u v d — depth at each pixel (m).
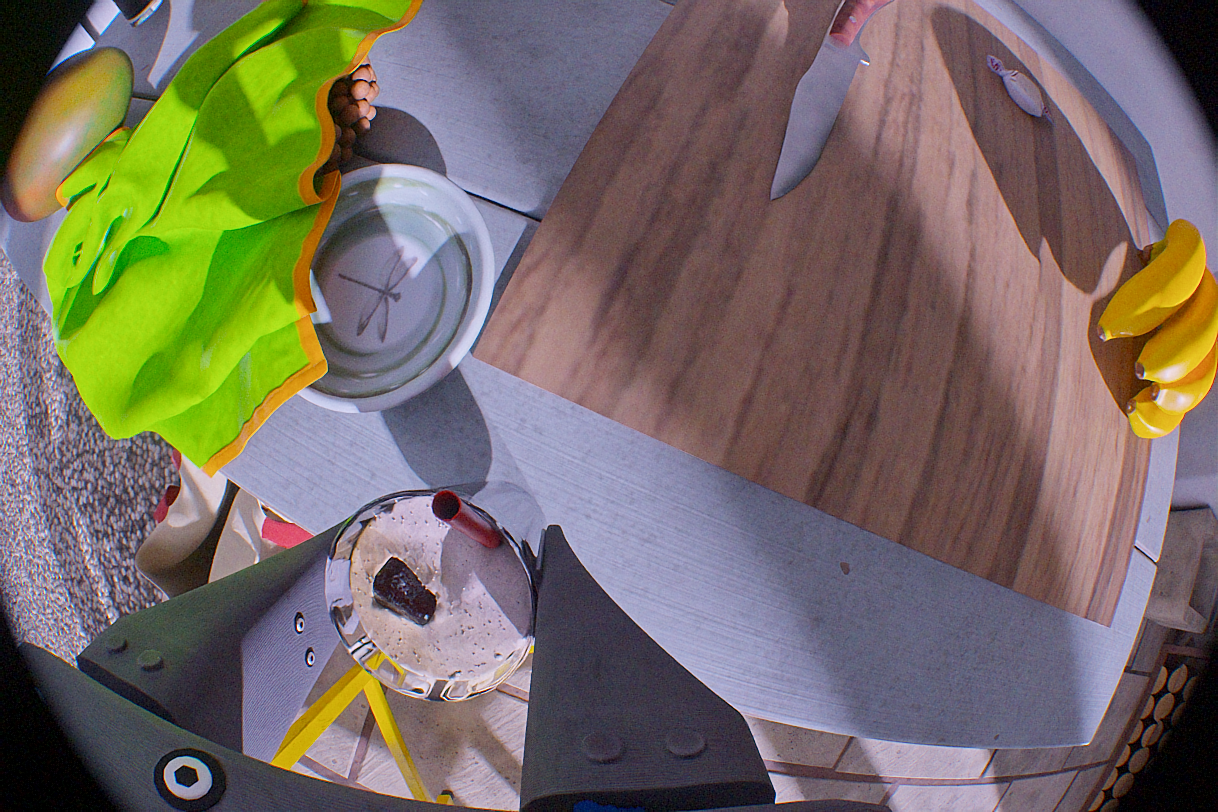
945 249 0.219
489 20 0.216
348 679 0.647
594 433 0.195
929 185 0.224
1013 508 0.206
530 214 0.206
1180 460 0.869
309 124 0.167
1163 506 0.226
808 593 0.194
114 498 0.803
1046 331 0.222
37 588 0.700
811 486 0.197
